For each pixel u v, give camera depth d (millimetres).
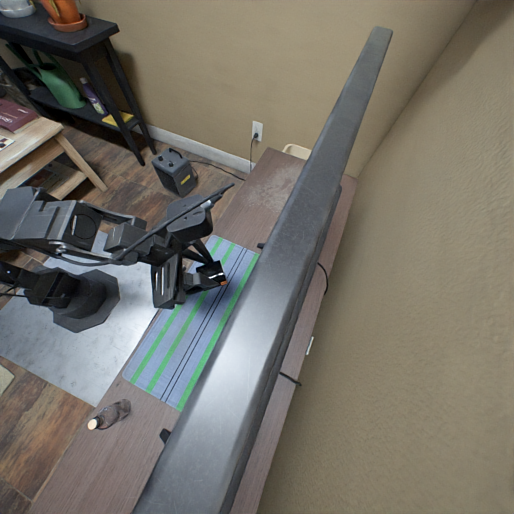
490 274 226
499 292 210
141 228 231
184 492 59
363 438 306
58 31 898
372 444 285
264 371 74
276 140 1245
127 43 1121
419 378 258
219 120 1295
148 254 252
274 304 84
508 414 164
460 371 214
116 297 651
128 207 1369
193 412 67
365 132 1003
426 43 689
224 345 76
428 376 247
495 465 159
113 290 660
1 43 1500
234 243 636
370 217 696
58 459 820
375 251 544
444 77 580
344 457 327
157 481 60
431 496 191
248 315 81
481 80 396
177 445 63
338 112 147
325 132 136
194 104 1272
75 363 575
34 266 1157
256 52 915
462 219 299
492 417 173
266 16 801
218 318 534
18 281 405
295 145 1163
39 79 1409
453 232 305
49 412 882
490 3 490
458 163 361
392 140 829
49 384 925
